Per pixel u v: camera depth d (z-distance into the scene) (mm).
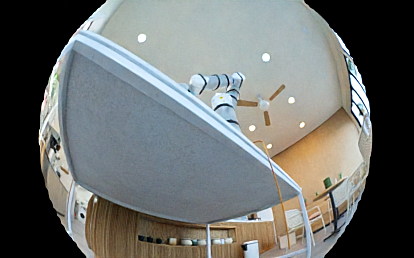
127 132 408
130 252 866
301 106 2976
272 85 2607
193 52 2128
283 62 2190
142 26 1627
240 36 1896
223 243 1865
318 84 2431
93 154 496
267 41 1911
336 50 1276
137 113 357
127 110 346
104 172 619
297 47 1876
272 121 3361
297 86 2565
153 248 1079
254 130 3585
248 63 2283
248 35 1868
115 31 1540
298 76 2375
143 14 1441
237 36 1900
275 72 2378
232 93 951
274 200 1089
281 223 3101
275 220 3297
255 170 613
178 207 1032
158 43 1935
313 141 3499
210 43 2012
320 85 2440
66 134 382
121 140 434
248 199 949
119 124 381
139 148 468
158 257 1035
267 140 3905
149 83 263
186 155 504
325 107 2932
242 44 2009
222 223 2032
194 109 333
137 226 1130
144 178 642
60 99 229
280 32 1719
